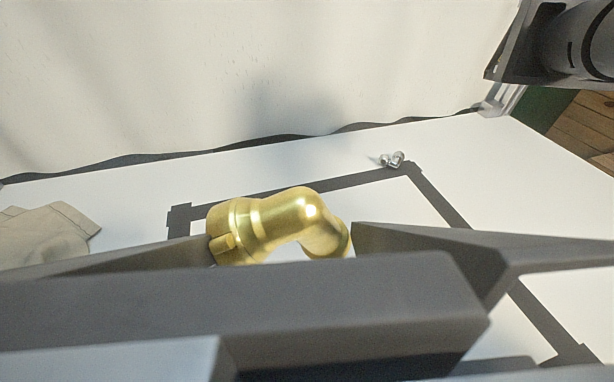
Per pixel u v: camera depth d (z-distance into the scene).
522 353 0.290
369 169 0.515
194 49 0.420
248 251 0.095
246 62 0.466
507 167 0.529
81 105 0.444
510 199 0.463
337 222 0.132
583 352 0.291
